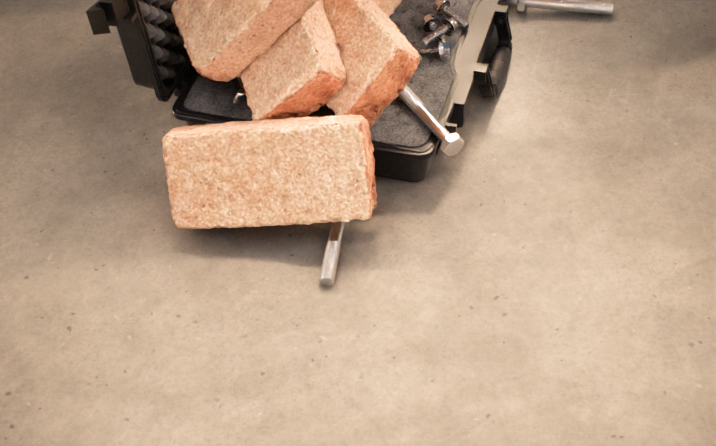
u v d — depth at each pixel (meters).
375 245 1.330
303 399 1.197
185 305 1.288
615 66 1.509
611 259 1.297
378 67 1.308
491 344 1.230
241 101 1.393
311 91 1.314
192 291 1.300
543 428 1.159
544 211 1.350
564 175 1.386
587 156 1.405
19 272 1.333
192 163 1.305
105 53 1.585
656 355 1.209
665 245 1.306
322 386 1.207
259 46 1.333
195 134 1.297
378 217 1.358
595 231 1.325
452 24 1.449
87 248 1.352
